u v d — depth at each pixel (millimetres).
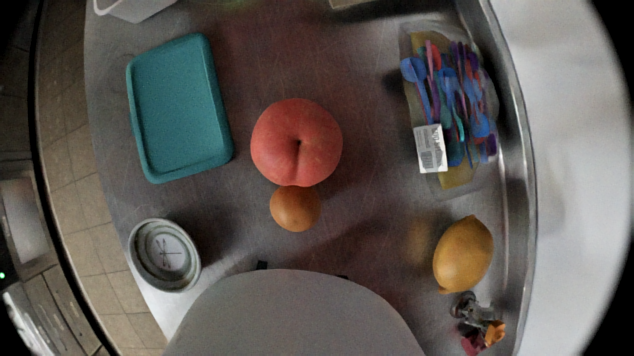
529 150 249
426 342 310
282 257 282
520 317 274
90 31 239
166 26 251
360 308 58
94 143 253
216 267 276
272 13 262
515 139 259
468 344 293
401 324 59
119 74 250
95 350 1017
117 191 260
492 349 331
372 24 272
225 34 259
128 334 1209
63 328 838
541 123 226
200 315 52
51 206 1111
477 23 255
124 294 1193
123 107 254
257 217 276
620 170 115
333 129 211
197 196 269
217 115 256
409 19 275
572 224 195
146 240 257
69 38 1044
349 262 289
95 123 251
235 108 266
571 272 192
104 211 1154
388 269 294
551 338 208
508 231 303
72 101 1087
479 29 256
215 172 269
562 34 150
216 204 272
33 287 744
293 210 227
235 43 261
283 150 200
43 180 1093
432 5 276
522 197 266
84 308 1145
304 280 66
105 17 240
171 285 258
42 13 972
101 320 1187
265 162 207
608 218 135
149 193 264
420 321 305
